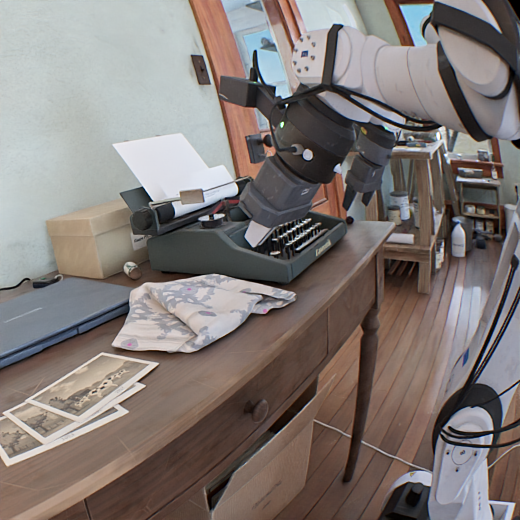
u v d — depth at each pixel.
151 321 0.574
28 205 1.068
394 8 2.220
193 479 0.461
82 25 1.101
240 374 0.423
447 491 0.284
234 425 0.491
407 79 0.213
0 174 1.023
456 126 0.178
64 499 0.317
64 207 1.120
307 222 0.735
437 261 1.901
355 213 2.192
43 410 0.450
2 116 1.011
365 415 0.861
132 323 0.583
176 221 0.779
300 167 0.404
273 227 0.507
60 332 0.619
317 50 0.315
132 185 1.228
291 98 0.379
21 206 1.058
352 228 0.795
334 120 0.359
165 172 0.858
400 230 2.072
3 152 1.021
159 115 1.266
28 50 1.026
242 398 0.493
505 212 1.774
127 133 1.207
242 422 0.501
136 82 1.212
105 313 0.653
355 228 0.789
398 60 0.218
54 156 1.093
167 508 0.442
